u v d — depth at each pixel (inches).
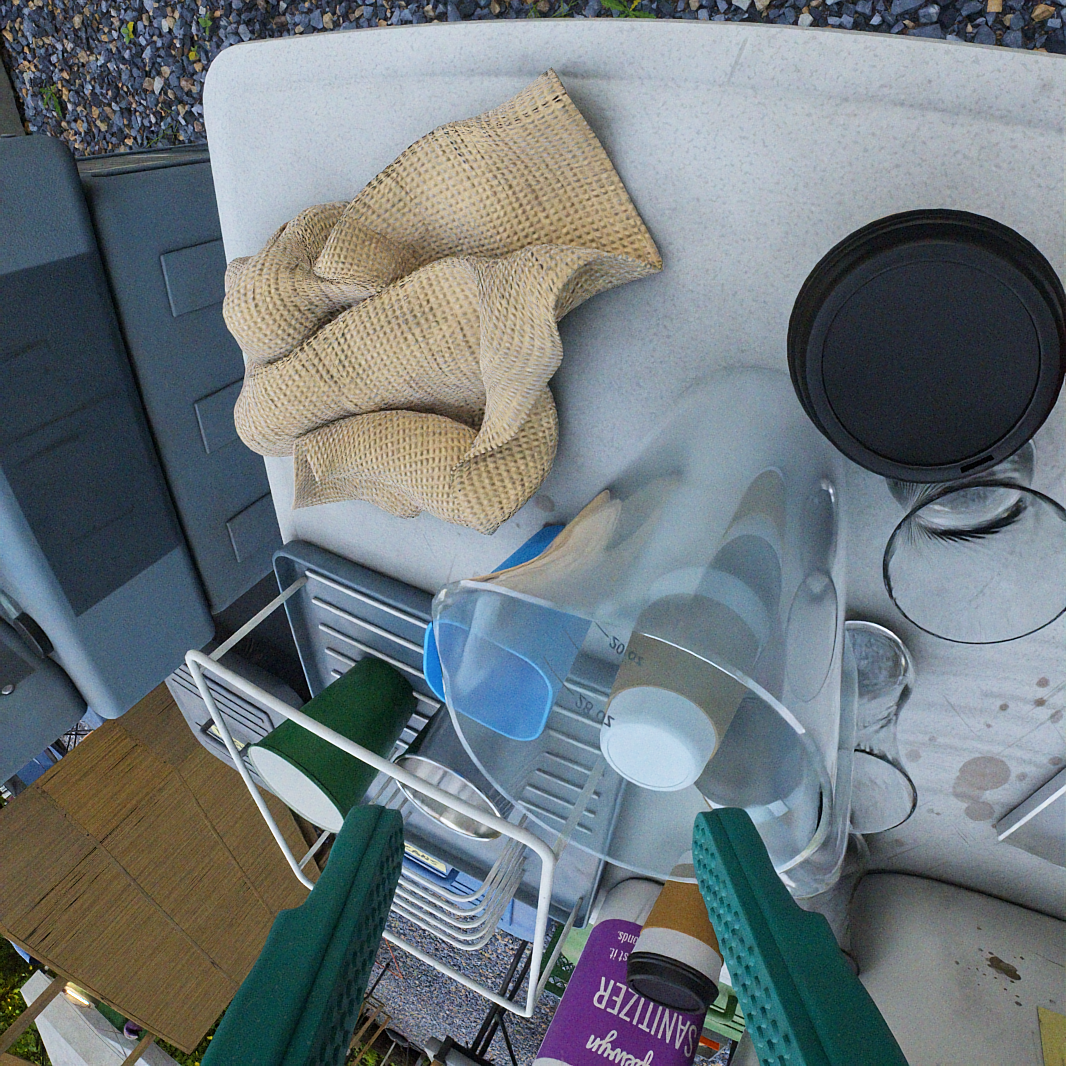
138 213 18.54
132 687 22.93
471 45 9.08
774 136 7.97
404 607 16.06
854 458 5.65
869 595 10.89
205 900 89.84
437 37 9.24
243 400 11.49
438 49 9.33
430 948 148.87
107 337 18.42
